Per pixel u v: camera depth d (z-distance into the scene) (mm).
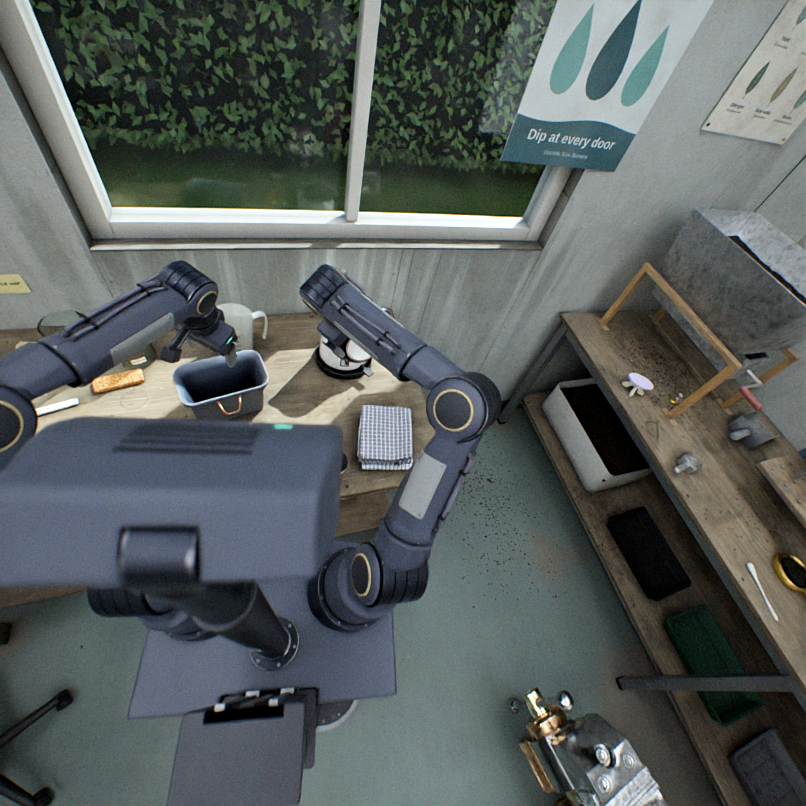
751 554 1223
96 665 1394
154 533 189
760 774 1394
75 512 180
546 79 964
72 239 968
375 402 1214
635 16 901
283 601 786
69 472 191
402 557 634
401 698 1523
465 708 1544
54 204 894
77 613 1469
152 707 654
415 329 1619
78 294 1089
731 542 1234
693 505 1289
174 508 189
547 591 1877
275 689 703
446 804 1366
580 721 1252
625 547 1765
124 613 576
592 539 1832
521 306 1685
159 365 1137
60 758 1241
